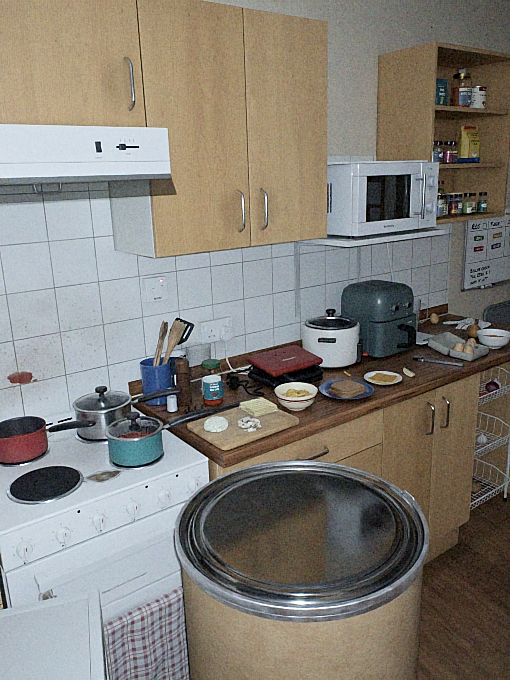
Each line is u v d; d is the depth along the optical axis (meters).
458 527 2.641
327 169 2.148
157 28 1.583
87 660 1.136
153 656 1.612
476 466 3.199
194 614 1.231
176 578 1.691
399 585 1.111
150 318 2.097
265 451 1.729
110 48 1.519
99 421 1.777
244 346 2.381
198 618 1.216
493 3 2.900
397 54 2.426
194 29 1.647
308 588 1.113
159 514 1.609
